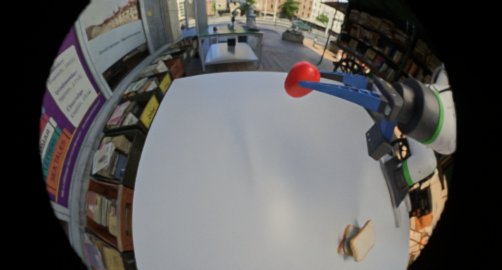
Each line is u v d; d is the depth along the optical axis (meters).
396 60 0.665
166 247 0.211
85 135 0.642
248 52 2.753
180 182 0.337
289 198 0.327
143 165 0.351
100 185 0.518
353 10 0.908
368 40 1.017
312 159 0.403
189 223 0.269
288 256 0.224
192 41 2.196
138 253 0.166
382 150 0.138
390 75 0.894
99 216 0.284
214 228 0.270
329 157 0.409
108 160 0.509
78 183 0.356
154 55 2.013
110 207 0.387
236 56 2.537
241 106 0.535
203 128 0.459
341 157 0.409
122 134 0.709
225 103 0.543
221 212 0.299
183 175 0.351
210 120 0.483
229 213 0.299
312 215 0.294
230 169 0.374
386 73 0.957
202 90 0.600
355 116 0.565
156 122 0.468
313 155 0.412
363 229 0.190
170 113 0.501
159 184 0.323
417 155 0.182
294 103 0.570
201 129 0.456
